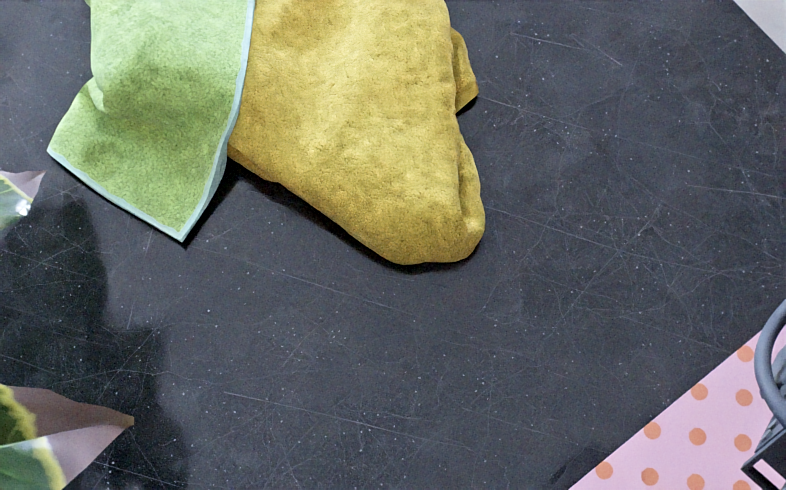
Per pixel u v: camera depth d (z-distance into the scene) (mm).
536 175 855
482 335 813
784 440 415
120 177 843
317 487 776
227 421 791
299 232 838
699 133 867
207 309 818
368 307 819
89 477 778
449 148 817
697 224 842
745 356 808
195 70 817
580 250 835
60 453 484
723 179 854
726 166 858
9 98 874
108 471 779
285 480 778
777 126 869
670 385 801
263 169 819
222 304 820
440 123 822
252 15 855
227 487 776
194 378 801
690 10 903
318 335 812
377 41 844
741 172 856
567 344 811
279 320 816
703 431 790
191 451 784
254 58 835
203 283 825
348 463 782
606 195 850
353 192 804
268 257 832
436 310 819
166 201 837
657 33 896
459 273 828
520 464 782
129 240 836
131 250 833
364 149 811
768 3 1946
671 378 803
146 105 821
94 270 828
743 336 814
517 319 817
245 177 853
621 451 785
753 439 788
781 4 1945
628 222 842
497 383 801
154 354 807
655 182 853
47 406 503
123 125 857
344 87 832
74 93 876
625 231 840
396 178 804
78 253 832
